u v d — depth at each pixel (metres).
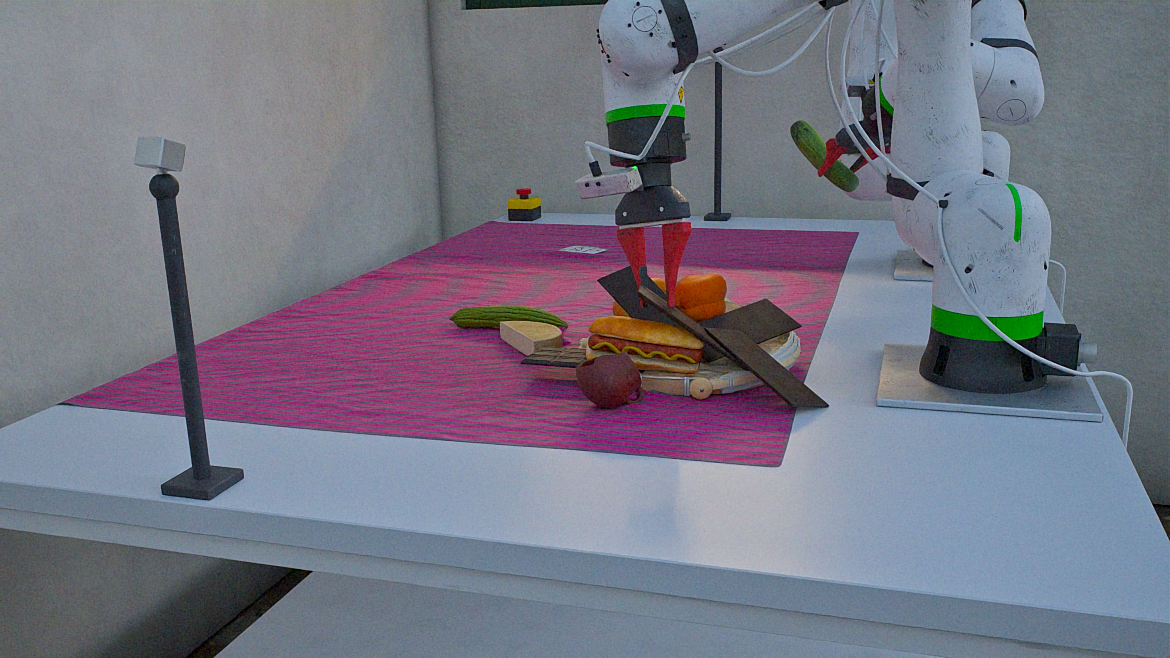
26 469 1.169
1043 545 0.934
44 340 1.706
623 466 1.134
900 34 1.428
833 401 1.320
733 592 0.913
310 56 2.377
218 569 2.168
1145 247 2.502
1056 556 0.914
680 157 1.344
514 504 1.047
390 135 2.745
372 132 2.657
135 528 1.113
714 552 0.938
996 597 0.850
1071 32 2.433
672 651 1.652
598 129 2.841
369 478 1.120
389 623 1.755
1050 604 0.838
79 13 1.736
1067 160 2.505
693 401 1.331
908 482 1.074
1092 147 2.481
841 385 1.380
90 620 1.837
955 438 1.188
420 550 1.000
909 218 1.425
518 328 1.581
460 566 0.991
